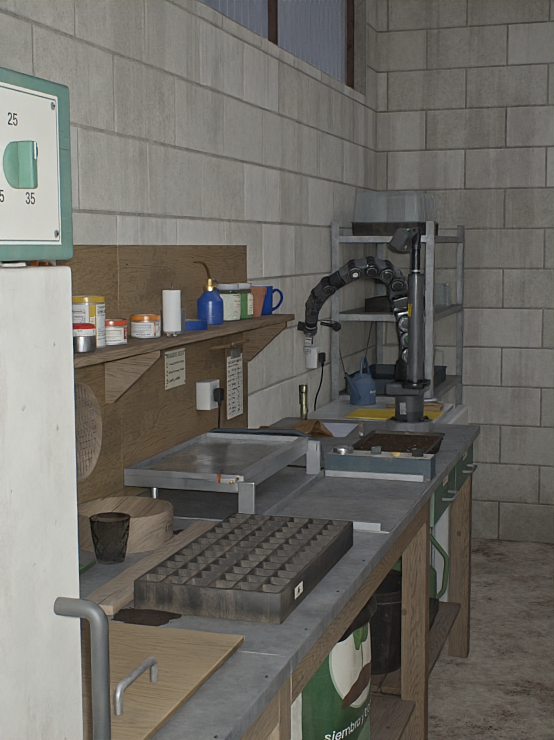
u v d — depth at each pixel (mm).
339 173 4999
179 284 3185
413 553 3162
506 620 4517
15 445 1013
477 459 5752
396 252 5759
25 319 1023
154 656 1726
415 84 5637
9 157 971
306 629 1901
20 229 1003
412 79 5639
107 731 1093
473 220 5625
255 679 1686
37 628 1061
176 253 3157
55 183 1062
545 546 5628
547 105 5462
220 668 1730
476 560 5383
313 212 4605
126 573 2176
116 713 1510
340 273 3759
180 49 3200
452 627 4105
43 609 1071
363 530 2555
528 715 3601
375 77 5640
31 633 1051
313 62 4918
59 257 1077
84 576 2219
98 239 2739
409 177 5697
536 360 5607
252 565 2125
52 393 1076
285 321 3616
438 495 3273
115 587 2087
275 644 1834
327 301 4863
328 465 3182
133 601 2060
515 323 5619
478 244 5630
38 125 1029
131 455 2907
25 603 1038
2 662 1002
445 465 3328
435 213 5678
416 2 5590
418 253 3724
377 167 5740
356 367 5425
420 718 3209
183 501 2854
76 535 1132
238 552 2226
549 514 5673
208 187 3446
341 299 5102
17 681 1029
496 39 5496
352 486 3023
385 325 5824
